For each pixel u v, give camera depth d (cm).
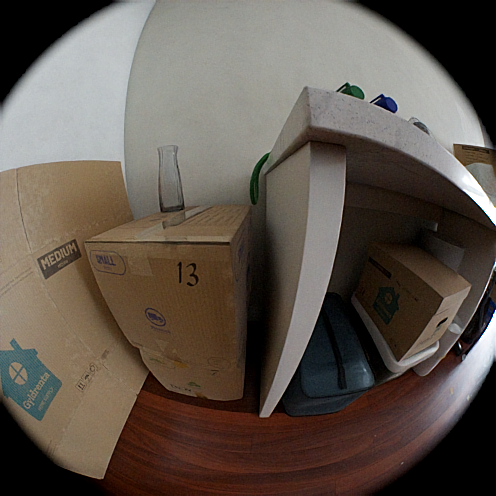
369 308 51.0
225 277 21.5
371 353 44.8
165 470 16.8
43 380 12.1
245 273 37.0
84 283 36.6
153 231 26.4
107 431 21.2
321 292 15.9
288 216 20.6
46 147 19.6
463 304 23.8
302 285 15.7
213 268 21.2
